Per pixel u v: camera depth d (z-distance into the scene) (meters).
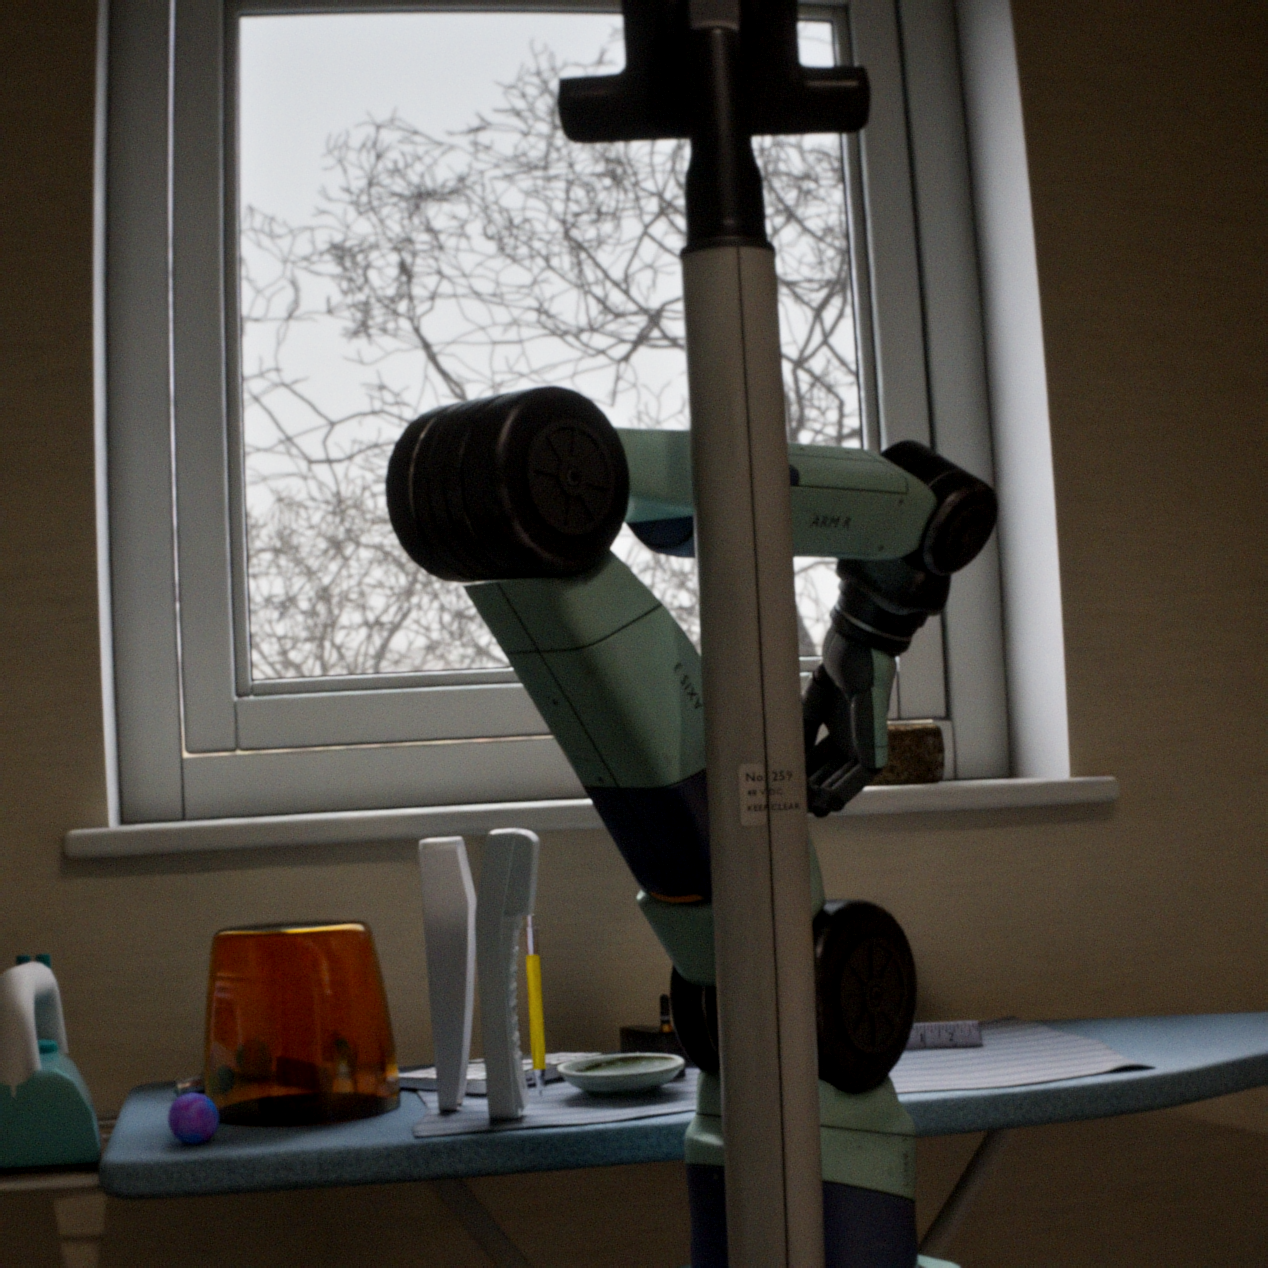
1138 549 1.876
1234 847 1.912
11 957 1.690
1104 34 1.845
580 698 1.071
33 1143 1.330
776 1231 1.025
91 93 1.658
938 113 1.969
